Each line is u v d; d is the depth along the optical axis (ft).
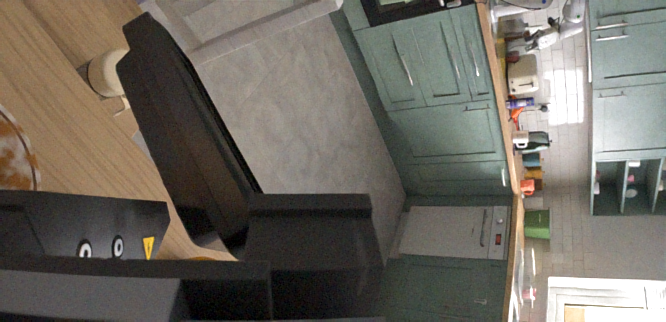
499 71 6.674
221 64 4.971
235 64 5.191
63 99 1.201
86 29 2.091
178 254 1.570
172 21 2.368
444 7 6.104
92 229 0.319
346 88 7.830
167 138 0.516
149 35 0.550
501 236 7.867
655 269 7.496
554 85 8.314
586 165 9.439
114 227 0.363
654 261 7.632
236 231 0.449
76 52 2.039
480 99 7.154
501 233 7.921
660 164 7.439
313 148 6.695
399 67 7.373
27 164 1.049
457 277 7.656
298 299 0.220
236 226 0.451
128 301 0.166
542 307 8.165
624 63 6.372
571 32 5.853
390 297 7.940
